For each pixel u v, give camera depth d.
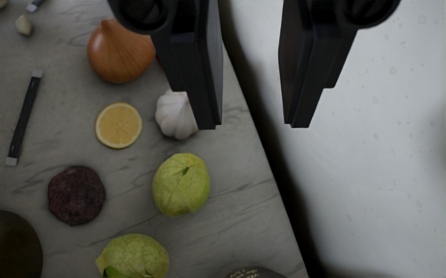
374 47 0.173
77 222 0.257
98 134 0.290
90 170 0.273
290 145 0.321
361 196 0.225
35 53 0.301
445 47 0.128
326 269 0.310
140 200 0.284
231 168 0.314
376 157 0.199
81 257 0.257
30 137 0.276
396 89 0.166
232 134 0.324
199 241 0.285
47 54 0.304
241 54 0.378
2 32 0.299
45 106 0.288
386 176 0.193
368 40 0.176
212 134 0.320
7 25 0.303
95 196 0.265
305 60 0.059
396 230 0.194
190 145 0.311
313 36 0.054
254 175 0.317
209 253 0.284
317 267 0.330
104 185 0.281
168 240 0.279
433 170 0.153
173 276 0.271
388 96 0.174
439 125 0.143
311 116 0.077
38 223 0.256
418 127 0.157
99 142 0.291
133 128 0.301
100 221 0.270
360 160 0.216
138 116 0.304
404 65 0.155
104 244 0.265
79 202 0.257
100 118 0.295
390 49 0.162
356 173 0.225
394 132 0.177
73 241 0.259
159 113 0.285
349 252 0.259
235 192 0.307
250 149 0.324
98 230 0.268
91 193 0.264
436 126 0.145
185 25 0.055
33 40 0.305
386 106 0.178
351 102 0.210
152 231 0.279
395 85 0.166
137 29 0.053
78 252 0.258
